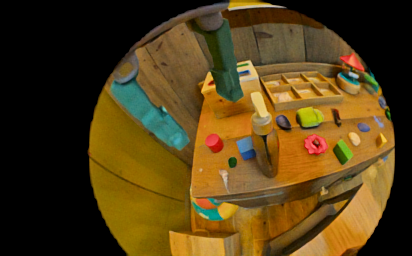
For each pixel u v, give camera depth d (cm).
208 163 30.7
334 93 31.0
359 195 27.9
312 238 28.4
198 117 60.9
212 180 28.1
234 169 28.1
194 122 63.6
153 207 60.2
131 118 49.7
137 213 45.2
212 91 28.6
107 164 32.8
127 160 48.4
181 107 53.0
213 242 50.3
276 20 20.1
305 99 29.3
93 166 22.2
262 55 34.7
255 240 76.5
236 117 36.1
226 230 85.5
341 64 30.8
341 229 25.1
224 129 34.9
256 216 86.4
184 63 33.7
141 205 50.8
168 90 42.8
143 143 63.8
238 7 12.4
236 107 34.4
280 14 17.2
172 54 28.6
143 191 56.2
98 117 25.3
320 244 25.4
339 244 22.2
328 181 35.3
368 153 19.6
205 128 37.2
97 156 25.9
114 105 36.9
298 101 30.1
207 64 36.4
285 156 26.5
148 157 67.1
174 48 26.5
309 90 34.5
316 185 36.6
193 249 49.4
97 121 25.0
